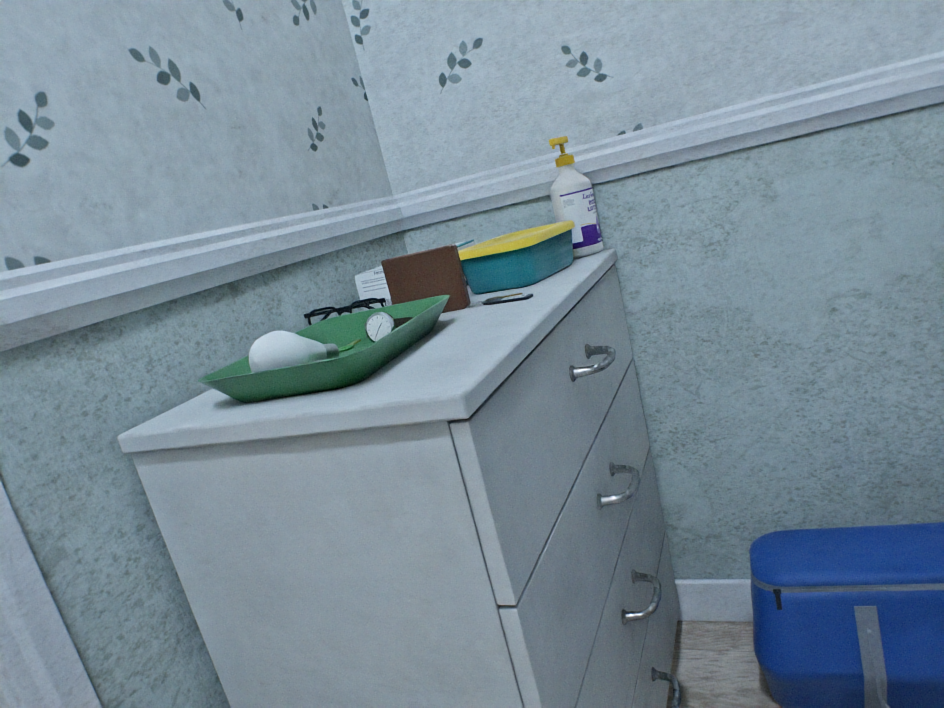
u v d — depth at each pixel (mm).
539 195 1243
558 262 1055
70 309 673
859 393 1158
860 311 1118
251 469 647
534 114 1209
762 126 1068
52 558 642
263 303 965
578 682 712
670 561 1321
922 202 1038
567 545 736
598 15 1121
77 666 634
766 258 1145
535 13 1155
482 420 568
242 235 924
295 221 1036
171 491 699
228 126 943
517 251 970
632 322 1264
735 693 1190
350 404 581
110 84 770
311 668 707
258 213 978
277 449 627
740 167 1116
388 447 580
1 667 584
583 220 1147
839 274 1112
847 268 1105
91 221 726
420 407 546
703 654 1301
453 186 1293
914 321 1093
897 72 988
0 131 646
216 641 752
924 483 1165
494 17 1181
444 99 1259
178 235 836
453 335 769
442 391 549
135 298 753
